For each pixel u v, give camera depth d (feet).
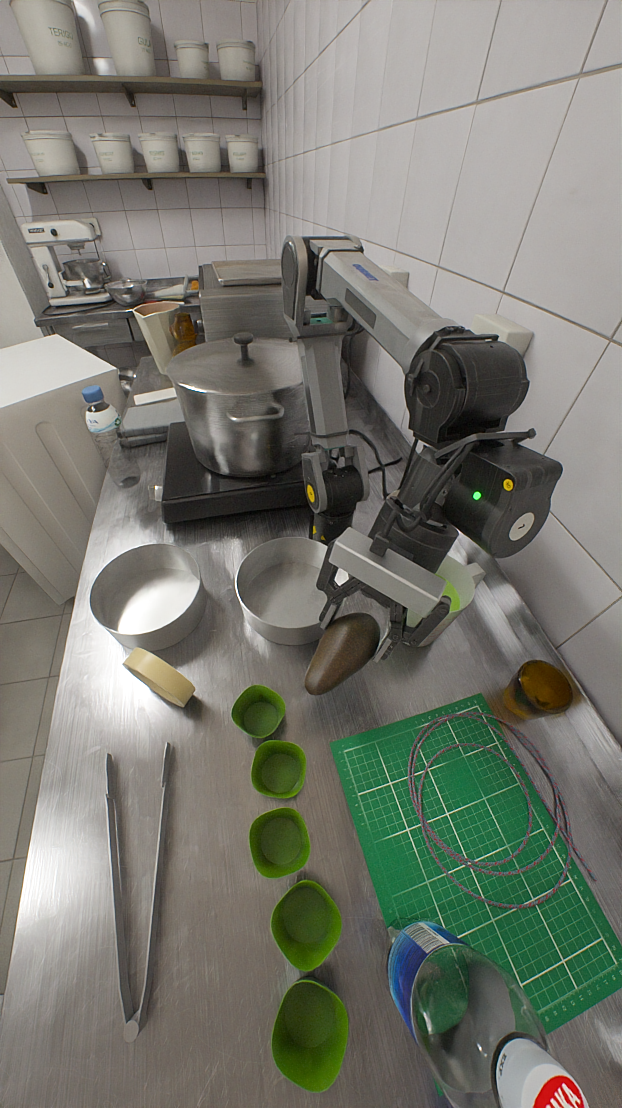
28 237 5.423
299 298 1.225
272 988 0.905
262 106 5.361
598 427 1.188
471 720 1.422
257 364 1.754
